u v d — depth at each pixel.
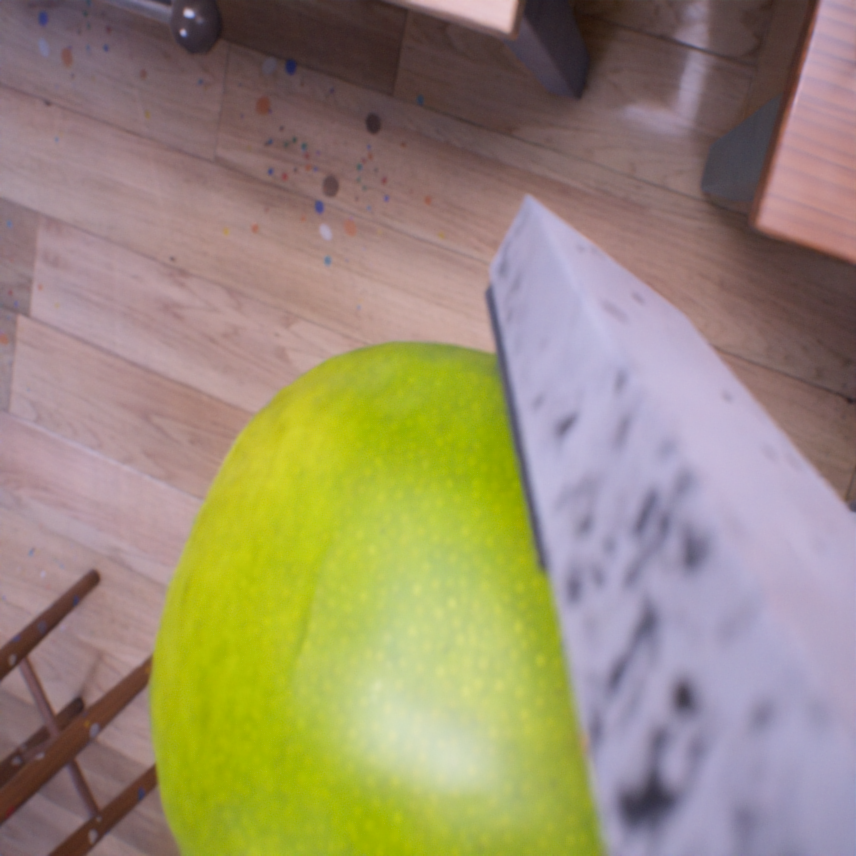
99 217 1.395
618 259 1.188
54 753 1.153
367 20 1.224
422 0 0.498
